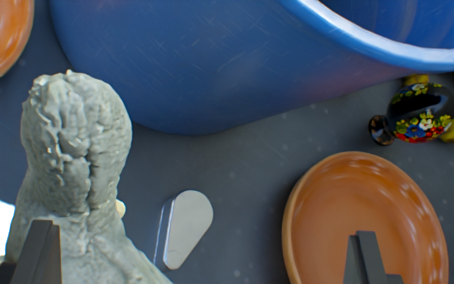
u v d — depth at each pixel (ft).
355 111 2.602
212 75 1.802
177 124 2.142
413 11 2.106
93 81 1.167
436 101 2.396
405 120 2.438
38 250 0.800
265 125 2.416
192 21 1.667
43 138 1.168
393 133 2.509
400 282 0.832
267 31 1.568
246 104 1.916
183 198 2.145
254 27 1.573
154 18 1.745
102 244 1.318
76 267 1.287
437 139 2.744
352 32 1.470
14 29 2.053
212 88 1.862
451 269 2.610
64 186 1.226
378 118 2.619
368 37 1.486
